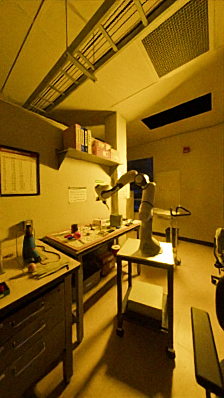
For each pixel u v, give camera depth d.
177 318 1.272
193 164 3.041
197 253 2.576
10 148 1.134
